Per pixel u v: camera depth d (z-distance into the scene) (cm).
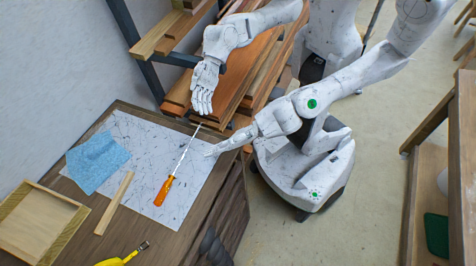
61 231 69.9
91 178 82.7
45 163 86.2
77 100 89.8
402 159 188.3
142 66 107.5
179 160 85.6
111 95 103.0
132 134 93.3
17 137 75.8
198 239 81.3
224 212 100.2
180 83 128.5
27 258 66.6
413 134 174.6
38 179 85.8
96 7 85.7
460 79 130.9
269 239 163.0
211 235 83.3
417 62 245.5
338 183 151.5
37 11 70.7
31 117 77.6
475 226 91.3
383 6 303.3
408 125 205.2
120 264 65.8
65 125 88.5
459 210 96.0
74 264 69.5
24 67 71.9
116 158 87.3
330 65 83.5
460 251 88.7
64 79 83.2
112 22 93.0
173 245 70.5
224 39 76.0
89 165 84.6
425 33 62.1
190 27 103.0
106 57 95.2
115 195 78.0
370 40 269.2
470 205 95.4
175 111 121.5
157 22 114.1
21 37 69.2
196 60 92.2
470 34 263.0
